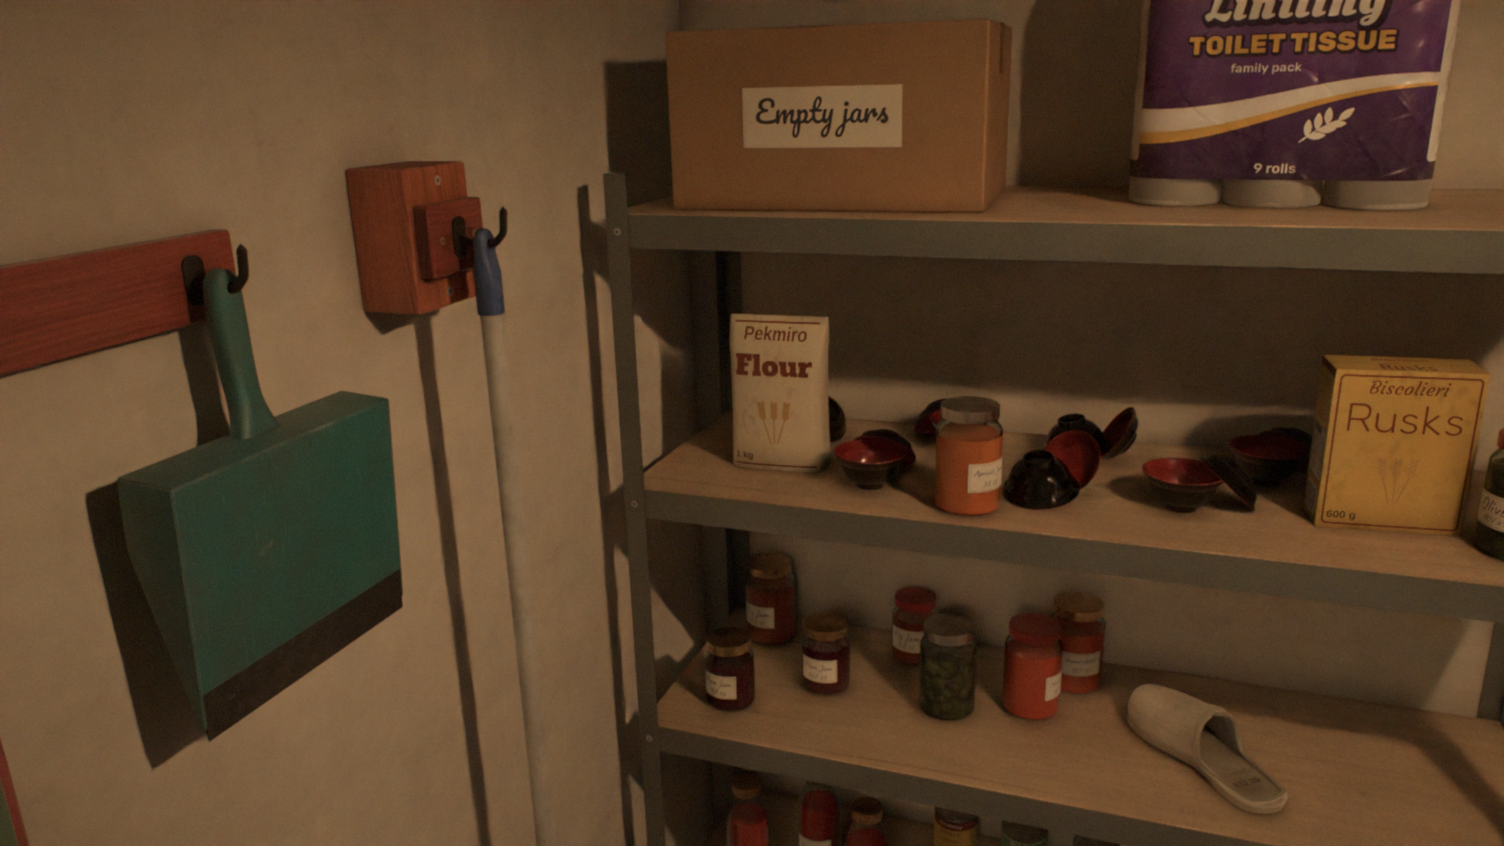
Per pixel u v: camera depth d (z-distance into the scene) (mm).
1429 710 1636
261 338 975
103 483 839
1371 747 1547
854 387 1804
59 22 777
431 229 1047
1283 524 1354
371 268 1075
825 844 1810
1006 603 1822
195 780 946
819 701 1696
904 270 1718
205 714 848
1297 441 1494
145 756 896
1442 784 1465
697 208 1424
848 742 1591
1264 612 1679
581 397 1529
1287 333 1553
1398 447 1293
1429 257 1118
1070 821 1450
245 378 887
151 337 868
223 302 864
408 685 1214
